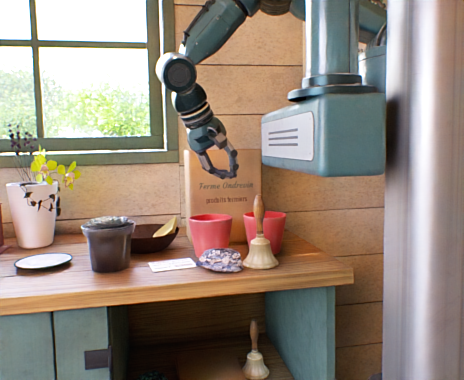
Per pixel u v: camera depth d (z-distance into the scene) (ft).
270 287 2.744
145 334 4.456
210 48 2.229
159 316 4.467
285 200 4.664
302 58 4.556
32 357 2.581
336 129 1.218
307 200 4.712
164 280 2.695
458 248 1.190
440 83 1.146
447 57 1.136
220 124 2.509
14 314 2.538
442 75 1.143
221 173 2.609
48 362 2.601
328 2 1.259
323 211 4.761
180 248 3.532
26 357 2.574
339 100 1.212
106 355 2.656
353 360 5.005
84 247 3.643
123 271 2.911
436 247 1.189
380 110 1.229
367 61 1.722
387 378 1.396
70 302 2.514
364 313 4.977
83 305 2.530
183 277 2.748
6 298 2.446
